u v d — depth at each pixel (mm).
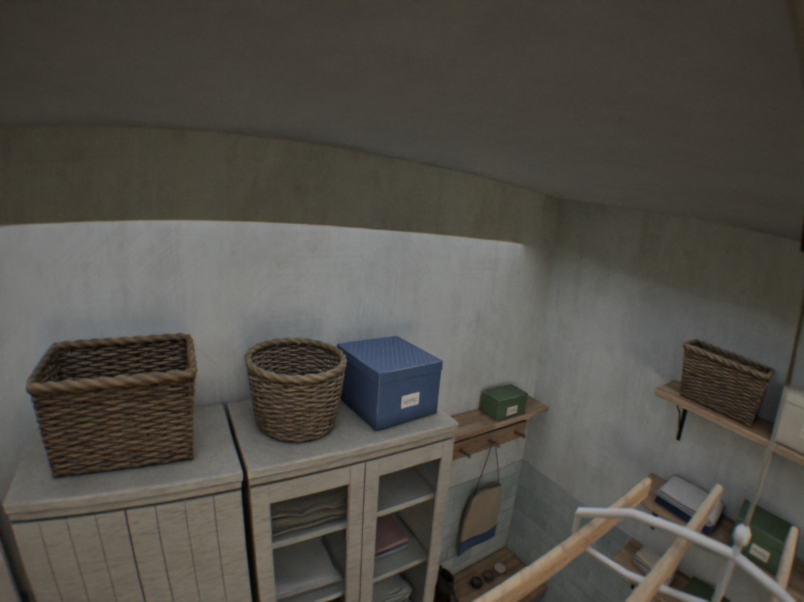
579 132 721
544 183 1694
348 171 1522
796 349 321
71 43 377
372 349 1560
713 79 337
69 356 1017
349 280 1629
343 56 509
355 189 1556
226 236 1312
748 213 1040
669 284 1746
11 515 701
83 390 833
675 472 1731
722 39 261
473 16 356
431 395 1545
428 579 1665
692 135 538
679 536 435
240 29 416
